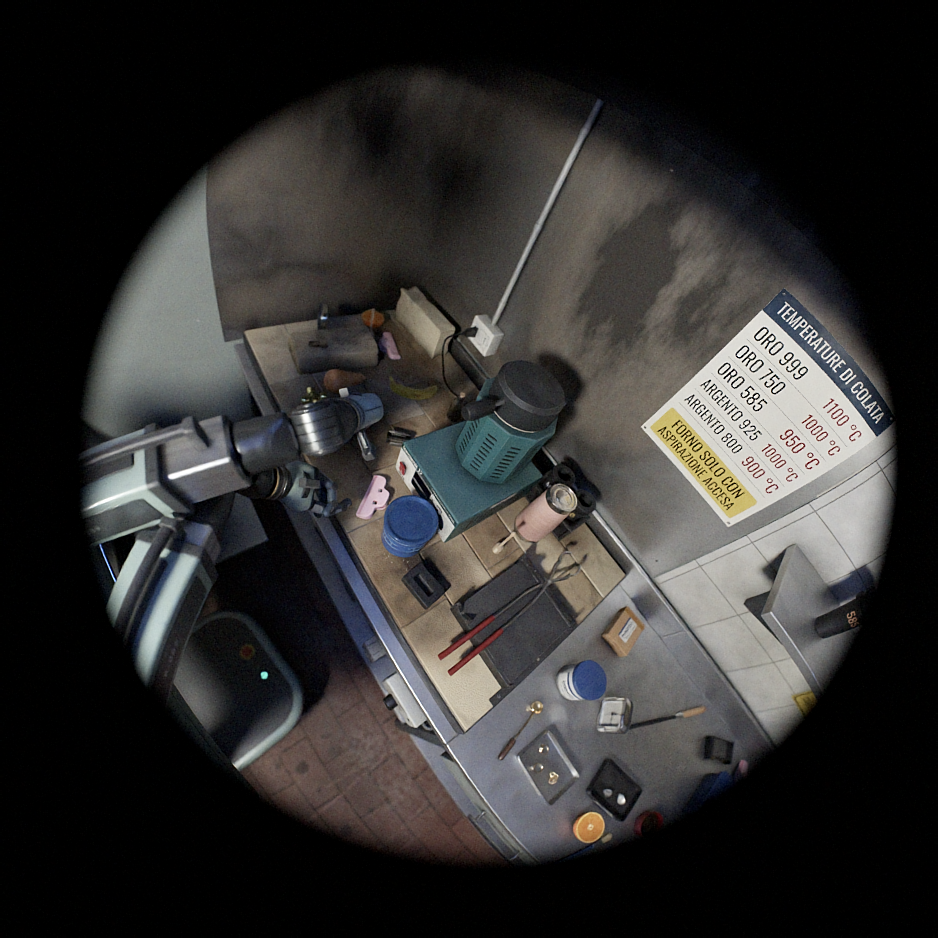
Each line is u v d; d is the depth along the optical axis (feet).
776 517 2.218
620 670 2.881
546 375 2.323
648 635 3.170
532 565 2.723
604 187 2.301
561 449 3.457
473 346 3.907
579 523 3.060
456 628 2.415
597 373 2.890
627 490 3.051
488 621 2.358
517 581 2.643
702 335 2.204
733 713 2.795
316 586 4.967
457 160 3.146
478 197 3.136
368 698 4.422
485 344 3.537
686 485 2.634
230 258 2.672
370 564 2.447
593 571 3.092
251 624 3.718
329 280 3.450
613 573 3.158
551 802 2.107
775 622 1.689
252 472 1.361
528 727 2.392
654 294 2.339
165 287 2.492
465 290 3.700
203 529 1.359
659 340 2.428
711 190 1.840
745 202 1.734
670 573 2.980
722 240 1.913
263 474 1.741
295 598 4.773
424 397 3.424
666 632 3.122
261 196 2.436
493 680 2.305
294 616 4.642
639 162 2.067
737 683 2.767
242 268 2.807
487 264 3.353
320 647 4.554
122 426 3.130
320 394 2.995
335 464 2.767
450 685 2.196
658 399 2.582
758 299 1.890
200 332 3.019
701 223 1.960
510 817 2.012
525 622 2.487
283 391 2.956
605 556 3.232
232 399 3.868
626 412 2.814
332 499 2.214
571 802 2.174
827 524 1.957
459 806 3.465
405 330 3.984
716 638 2.815
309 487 1.988
